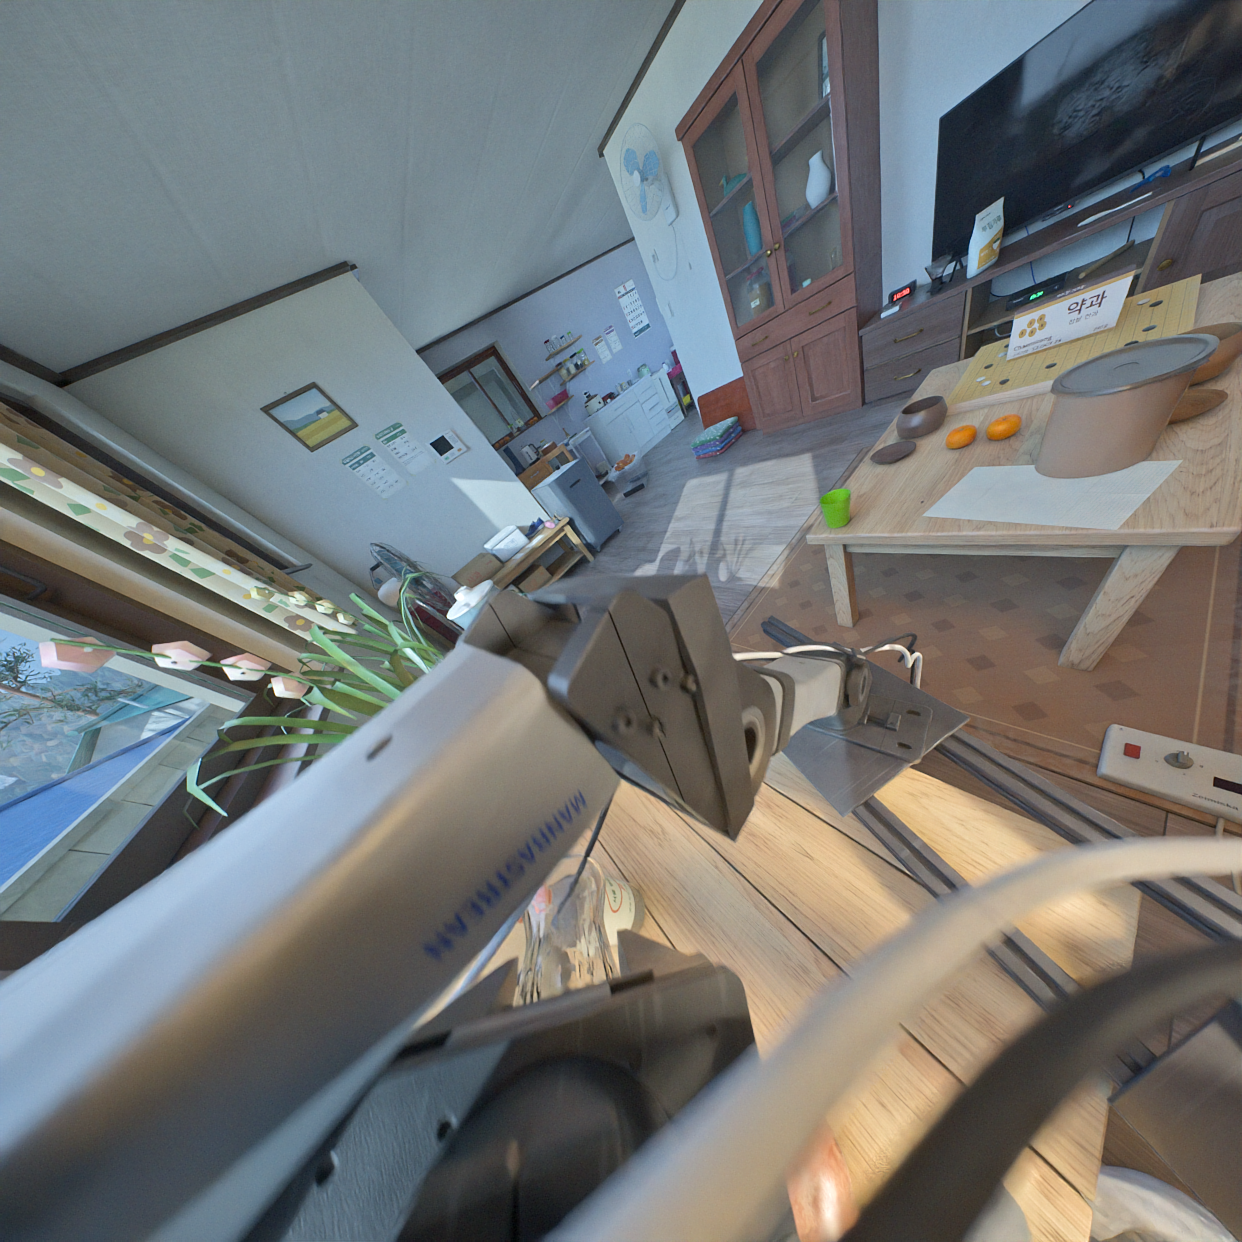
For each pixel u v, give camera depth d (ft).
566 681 0.207
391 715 0.273
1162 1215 0.923
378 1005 0.173
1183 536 1.620
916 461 3.002
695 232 8.114
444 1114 0.213
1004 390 2.920
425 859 0.183
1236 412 1.868
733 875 1.289
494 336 12.603
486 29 4.351
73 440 4.090
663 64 6.453
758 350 8.096
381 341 6.826
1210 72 3.723
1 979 0.817
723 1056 0.252
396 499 7.598
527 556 8.467
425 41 4.059
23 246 3.447
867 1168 0.772
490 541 8.690
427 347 11.339
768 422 9.326
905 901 1.025
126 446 4.589
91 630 2.027
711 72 6.185
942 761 2.599
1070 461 2.039
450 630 8.033
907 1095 0.809
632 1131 0.184
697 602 0.290
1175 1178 1.335
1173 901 0.773
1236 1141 0.572
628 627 0.237
